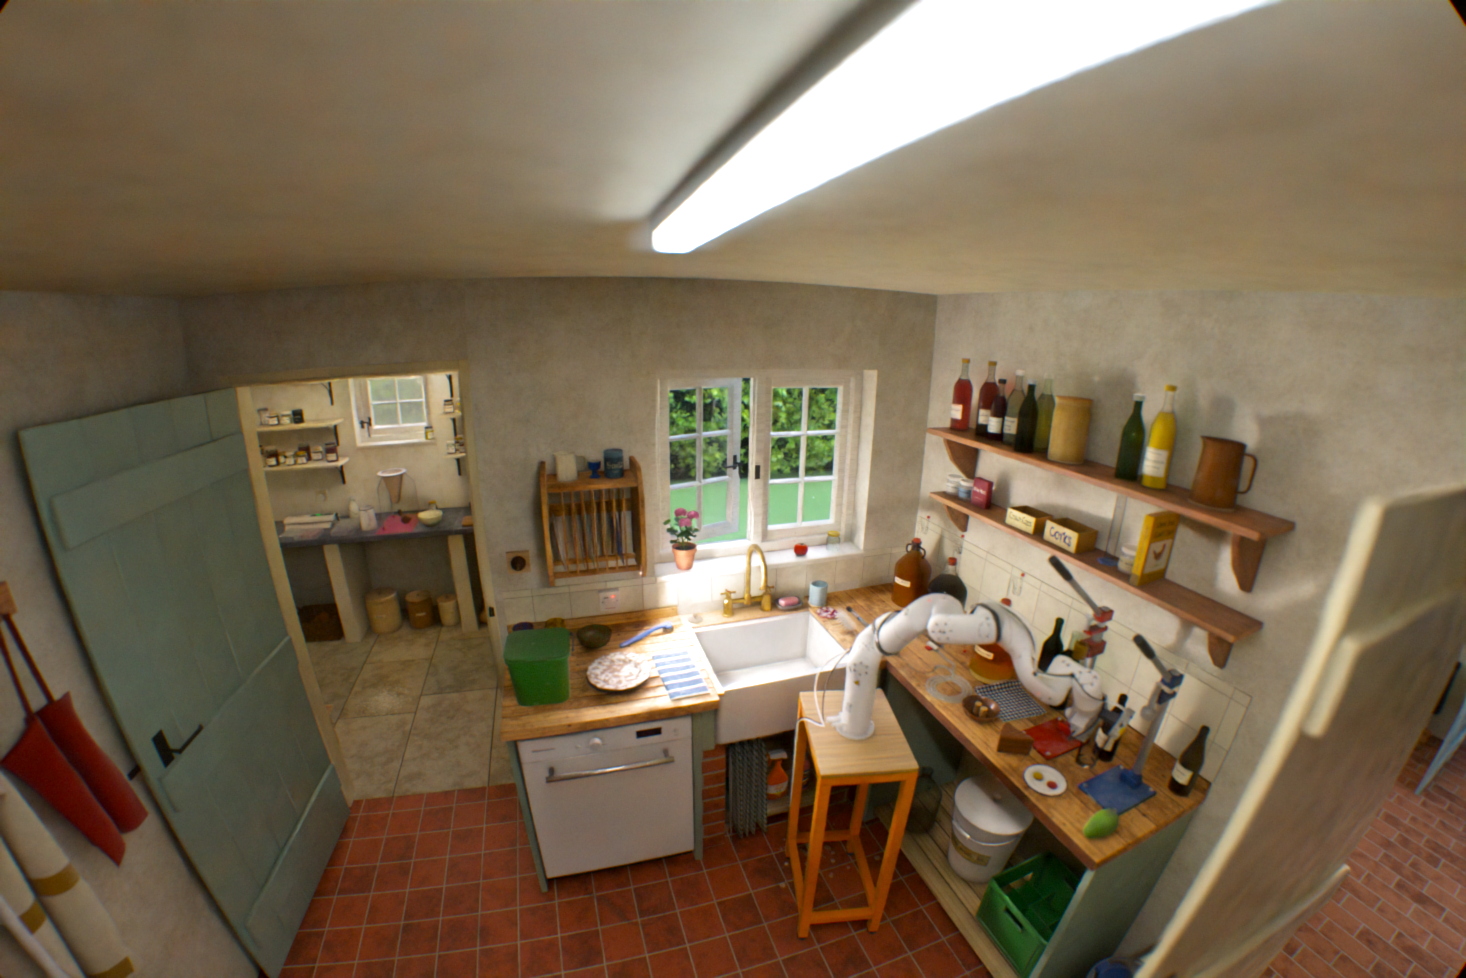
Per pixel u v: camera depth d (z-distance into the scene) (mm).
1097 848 1172
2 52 177
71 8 169
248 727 1569
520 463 2031
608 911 1871
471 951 1652
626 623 2315
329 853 1925
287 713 1819
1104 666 1654
